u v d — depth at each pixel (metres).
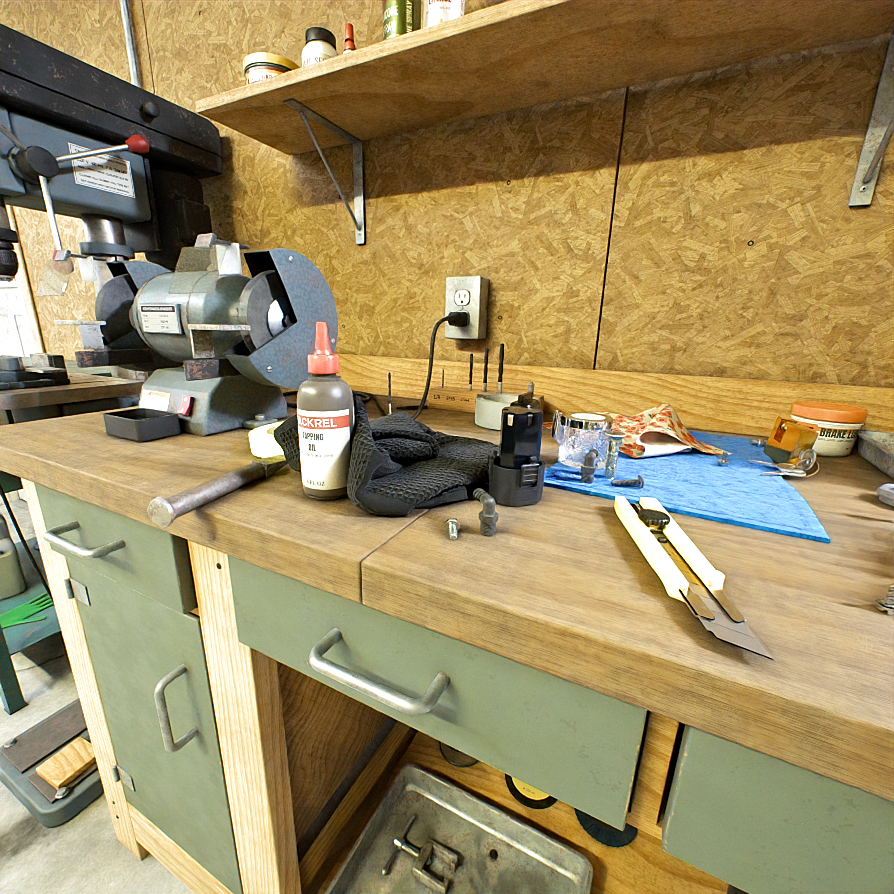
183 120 0.967
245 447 0.576
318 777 0.789
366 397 0.968
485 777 0.880
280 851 0.599
